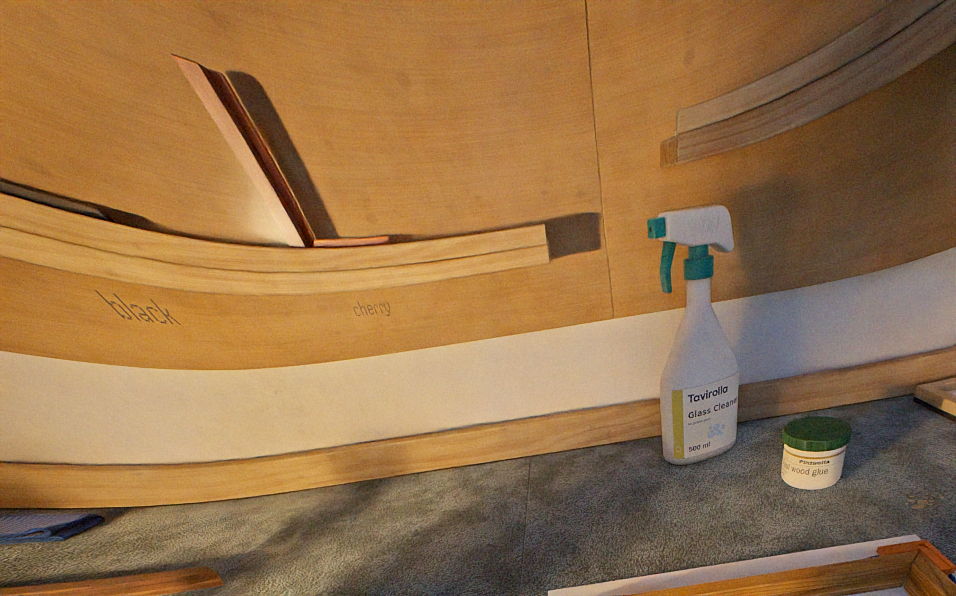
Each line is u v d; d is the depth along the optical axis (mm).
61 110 588
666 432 655
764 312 714
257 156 553
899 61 513
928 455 612
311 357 683
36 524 705
